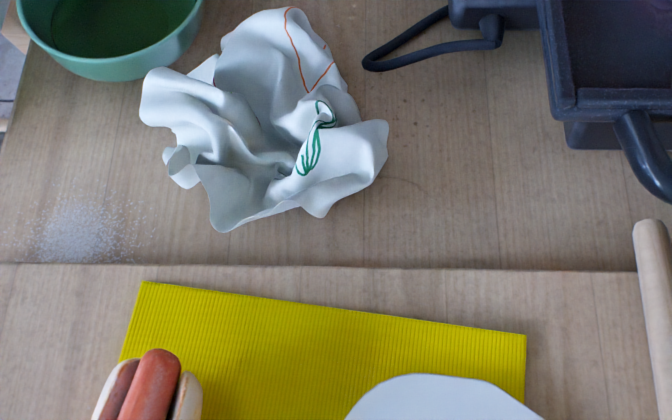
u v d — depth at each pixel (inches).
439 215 16.72
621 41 15.64
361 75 18.50
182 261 16.33
